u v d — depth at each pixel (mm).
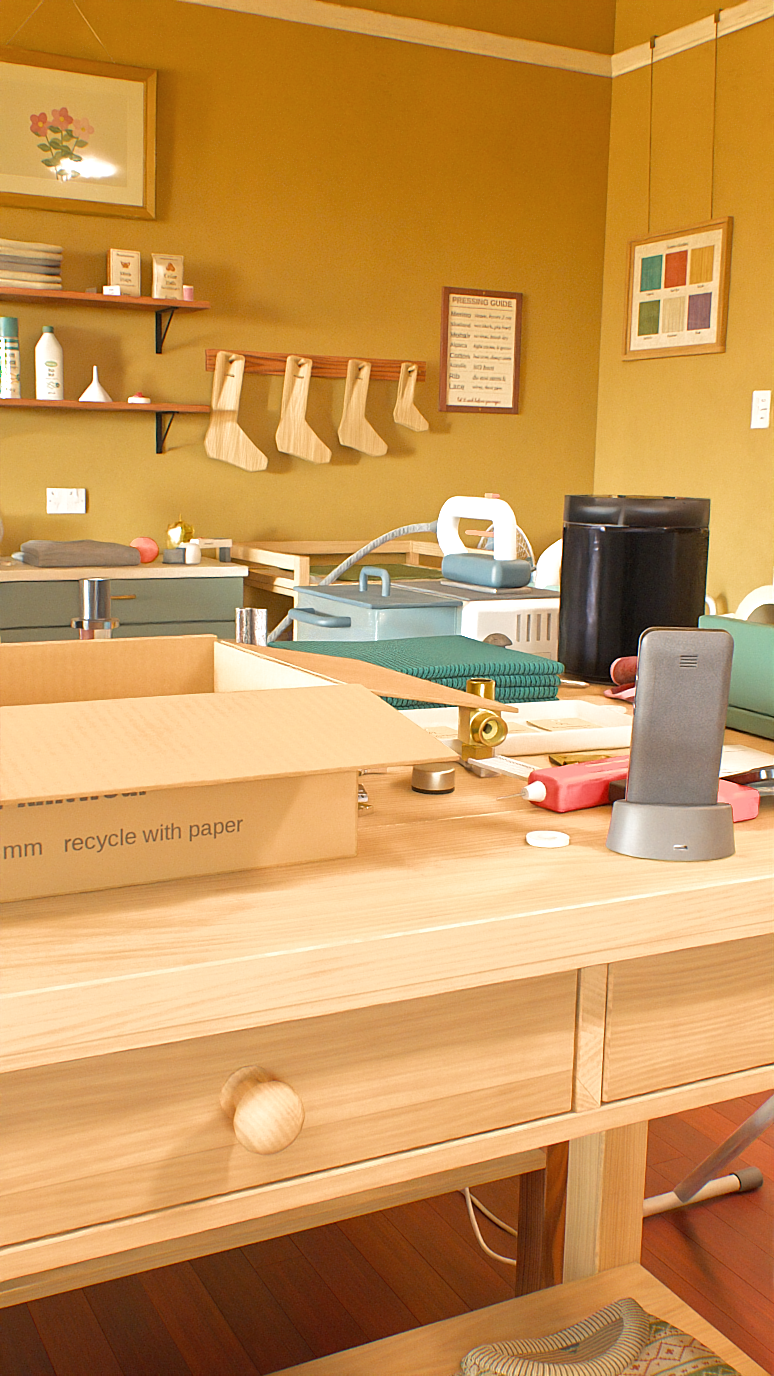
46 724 654
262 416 4510
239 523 4530
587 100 4889
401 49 4537
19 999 575
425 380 4743
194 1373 1697
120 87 4118
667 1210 2090
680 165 4623
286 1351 1742
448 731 1119
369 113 4520
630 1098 808
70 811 697
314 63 4408
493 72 4703
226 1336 1769
